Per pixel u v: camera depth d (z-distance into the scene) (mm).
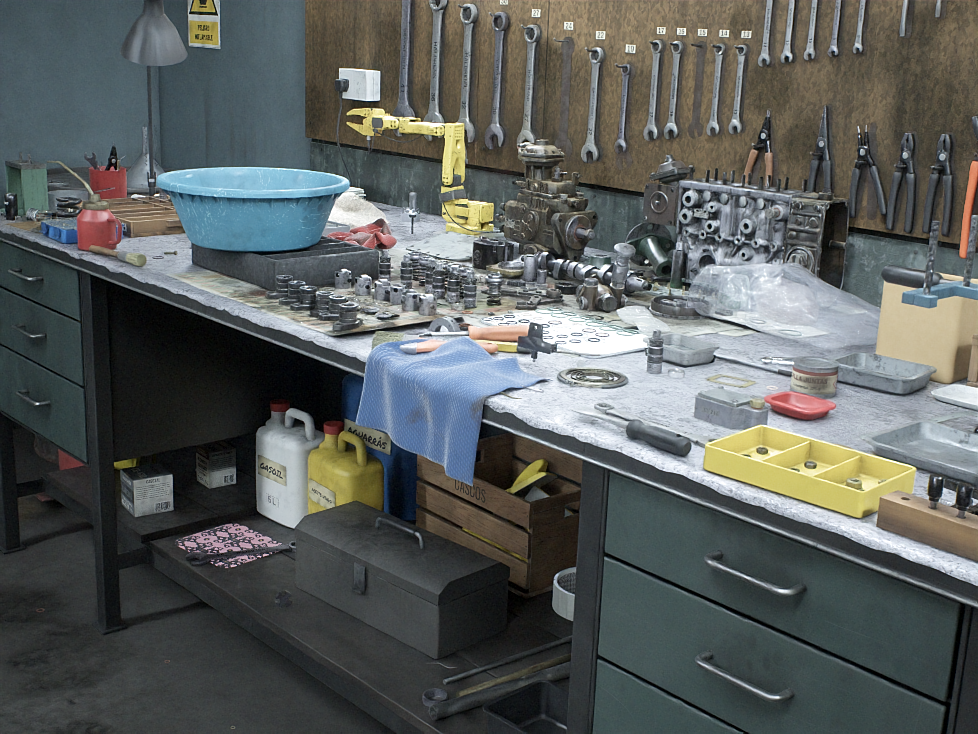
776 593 1469
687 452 1585
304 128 3857
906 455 1575
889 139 2389
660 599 1654
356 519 2792
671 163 2595
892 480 1445
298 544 2787
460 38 3227
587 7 2896
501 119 3159
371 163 3608
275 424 3164
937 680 1369
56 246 2815
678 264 2585
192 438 3099
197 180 2669
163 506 3205
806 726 1509
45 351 3019
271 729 2635
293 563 2941
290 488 3102
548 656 2558
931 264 1551
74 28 4237
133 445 2998
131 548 3120
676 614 1637
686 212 2554
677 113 2749
